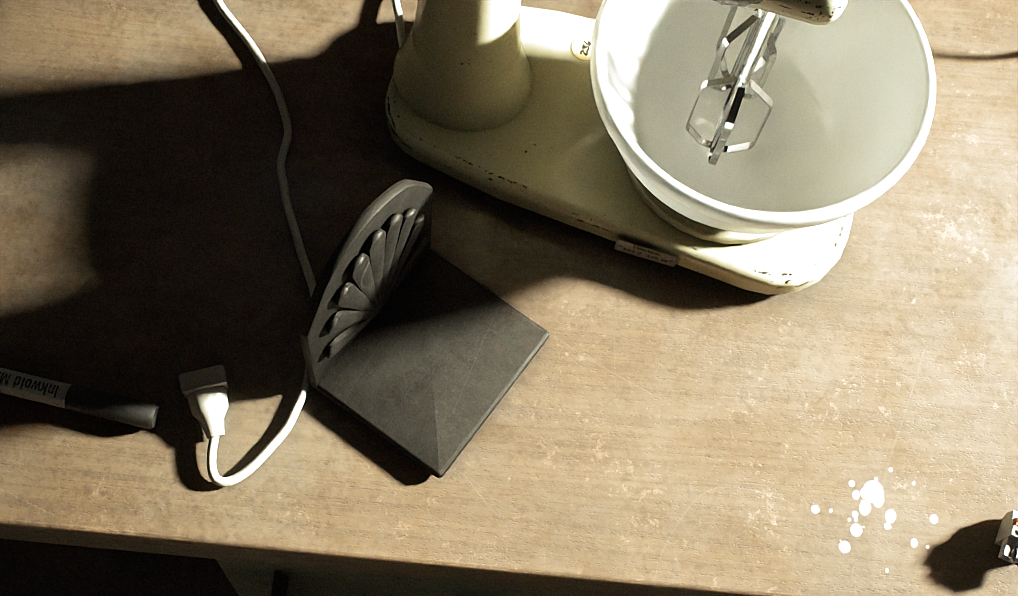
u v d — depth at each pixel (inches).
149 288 34.13
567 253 35.20
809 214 29.93
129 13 37.07
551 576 32.12
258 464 32.44
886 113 32.85
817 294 35.20
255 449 32.76
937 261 35.76
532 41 36.14
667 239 34.23
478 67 33.11
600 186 34.65
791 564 32.52
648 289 34.96
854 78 33.91
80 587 65.86
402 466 32.83
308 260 34.52
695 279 35.14
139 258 34.42
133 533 31.85
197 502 32.20
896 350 34.75
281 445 32.84
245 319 33.98
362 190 35.51
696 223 34.04
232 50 36.83
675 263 34.57
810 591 32.30
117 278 34.18
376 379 33.19
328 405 33.28
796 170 34.27
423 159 35.14
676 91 34.92
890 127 32.49
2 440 32.47
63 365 33.25
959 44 38.35
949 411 34.22
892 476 33.49
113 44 36.68
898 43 32.50
